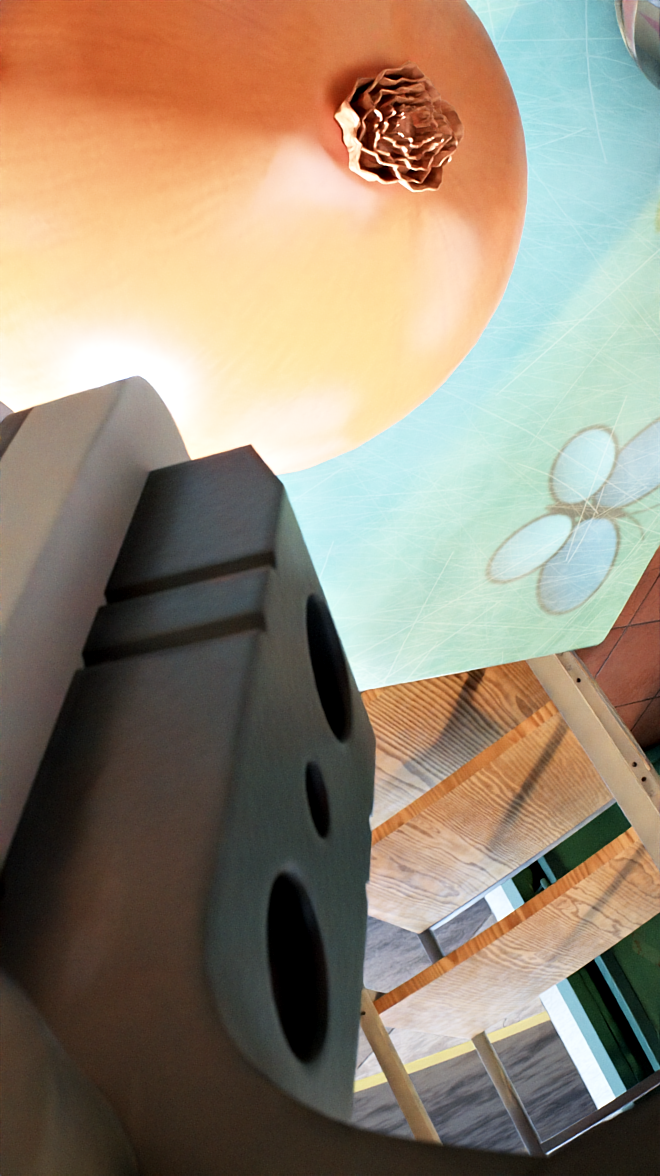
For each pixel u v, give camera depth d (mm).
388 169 104
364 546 286
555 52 199
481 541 303
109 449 51
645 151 225
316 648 52
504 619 335
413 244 113
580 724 916
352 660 320
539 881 2286
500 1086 1743
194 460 54
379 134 101
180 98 104
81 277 113
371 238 110
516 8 190
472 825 1687
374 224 109
